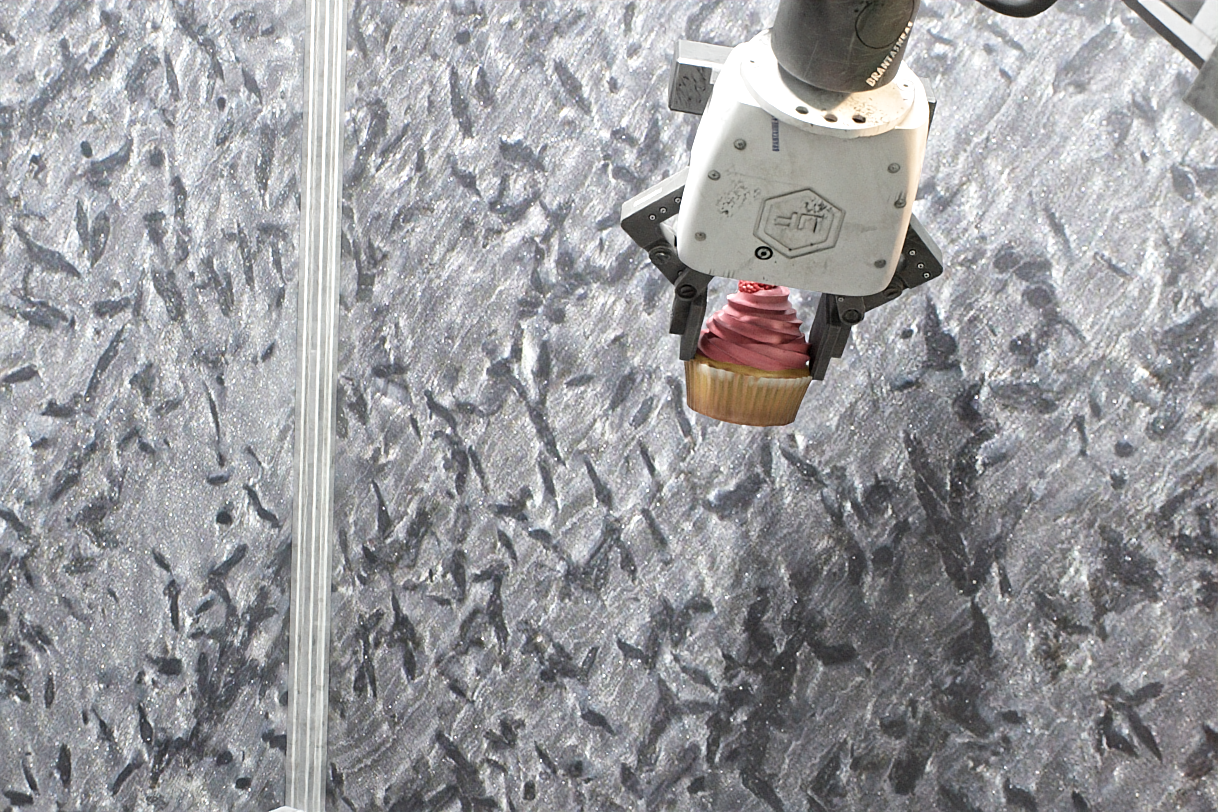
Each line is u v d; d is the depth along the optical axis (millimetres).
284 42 1085
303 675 1128
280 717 1133
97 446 982
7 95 911
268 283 1090
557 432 1031
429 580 1091
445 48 1063
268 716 1123
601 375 1012
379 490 1110
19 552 942
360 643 1125
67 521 968
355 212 1109
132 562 1012
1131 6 550
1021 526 877
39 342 942
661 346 989
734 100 711
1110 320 847
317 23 1099
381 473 1108
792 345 830
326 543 1129
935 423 900
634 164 992
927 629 908
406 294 1089
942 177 891
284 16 1083
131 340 998
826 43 680
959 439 893
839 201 737
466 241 1061
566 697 1038
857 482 926
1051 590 870
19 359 931
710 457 975
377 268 1101
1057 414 864
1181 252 827
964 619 897
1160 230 832
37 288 938
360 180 1105
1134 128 836
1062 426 863
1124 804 856
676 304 817
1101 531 855
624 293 1001
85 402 972
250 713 1108
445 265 1071
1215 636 827
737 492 966
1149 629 845
